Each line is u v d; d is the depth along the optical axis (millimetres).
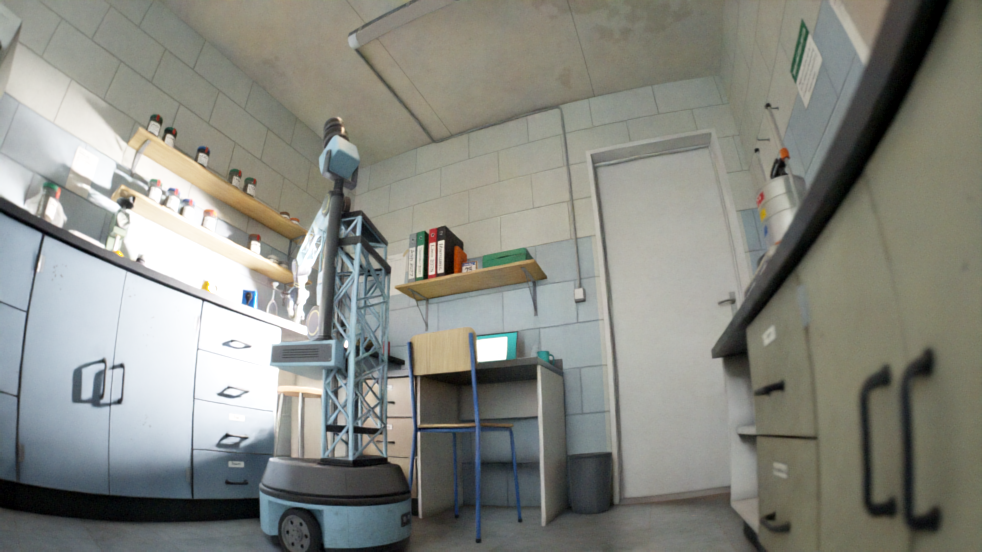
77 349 926
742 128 2337
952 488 156
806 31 1113
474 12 2238
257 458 1694
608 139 2815
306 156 3030
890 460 264
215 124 2175
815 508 463
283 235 2732
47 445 740
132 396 1135
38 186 1037
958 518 140
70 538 647
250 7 1927
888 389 278
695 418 2339
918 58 164
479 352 2586
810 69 1181
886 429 278
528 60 2618
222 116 2229
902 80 189
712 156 2623
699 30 2255
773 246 1000
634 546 1343
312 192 3080
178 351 1376
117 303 1116
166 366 1309
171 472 1241
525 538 1641
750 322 904
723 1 1997
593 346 2536
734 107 2410
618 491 2282
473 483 2611
